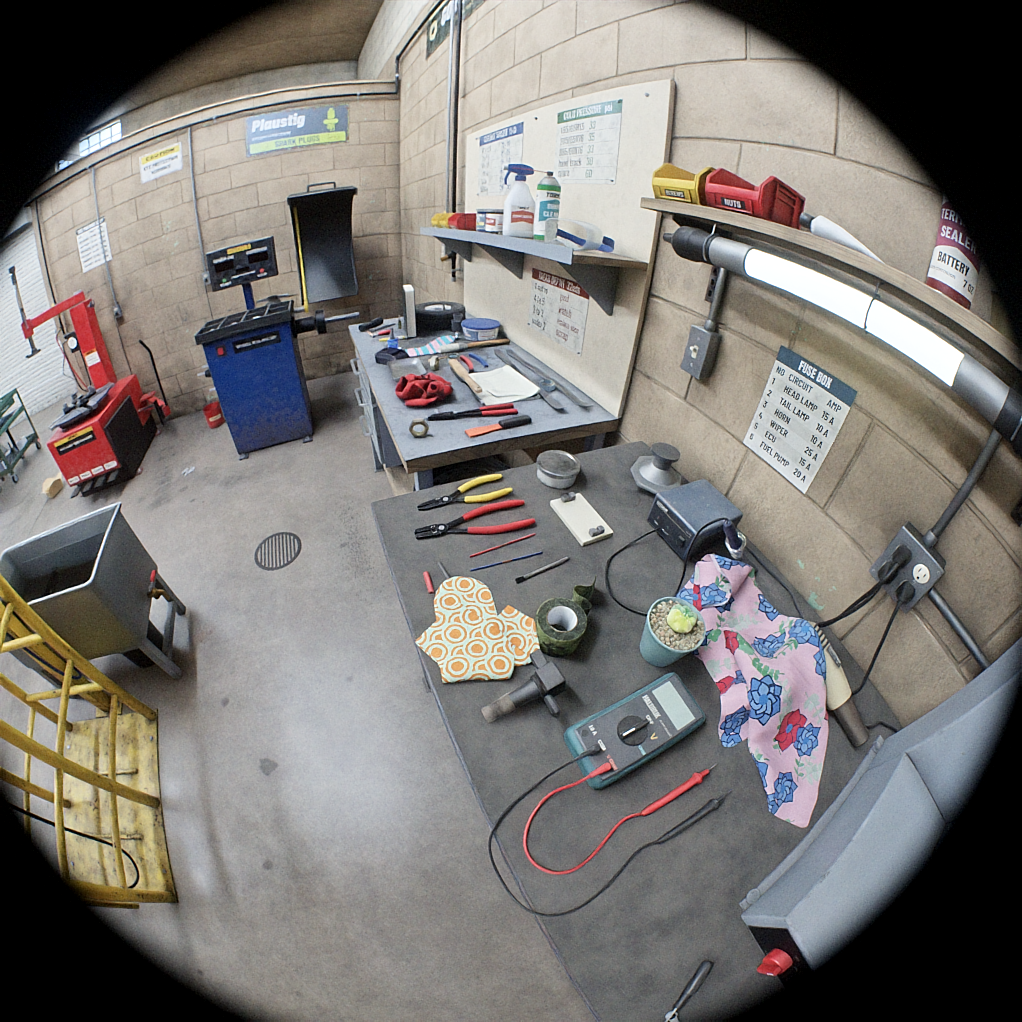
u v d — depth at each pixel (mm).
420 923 732
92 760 849
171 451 2421
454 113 1194
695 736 440
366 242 2624
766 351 586
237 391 2072
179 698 1164
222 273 1815
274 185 1987
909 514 388
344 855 871
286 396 2250
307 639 1440
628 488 824
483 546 690
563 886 310
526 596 615
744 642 481
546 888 309
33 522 1773
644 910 277
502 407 1048
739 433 706
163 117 2066
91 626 868
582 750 408
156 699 1135
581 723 434
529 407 1071
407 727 1219
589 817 373
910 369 331
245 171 1801
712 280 628
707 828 344
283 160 1874
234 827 863
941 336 260
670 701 445
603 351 1012
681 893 285
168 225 1775
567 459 825
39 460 2433
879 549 452
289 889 750
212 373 1920
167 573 1606
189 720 1109
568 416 1043
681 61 375
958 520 299
